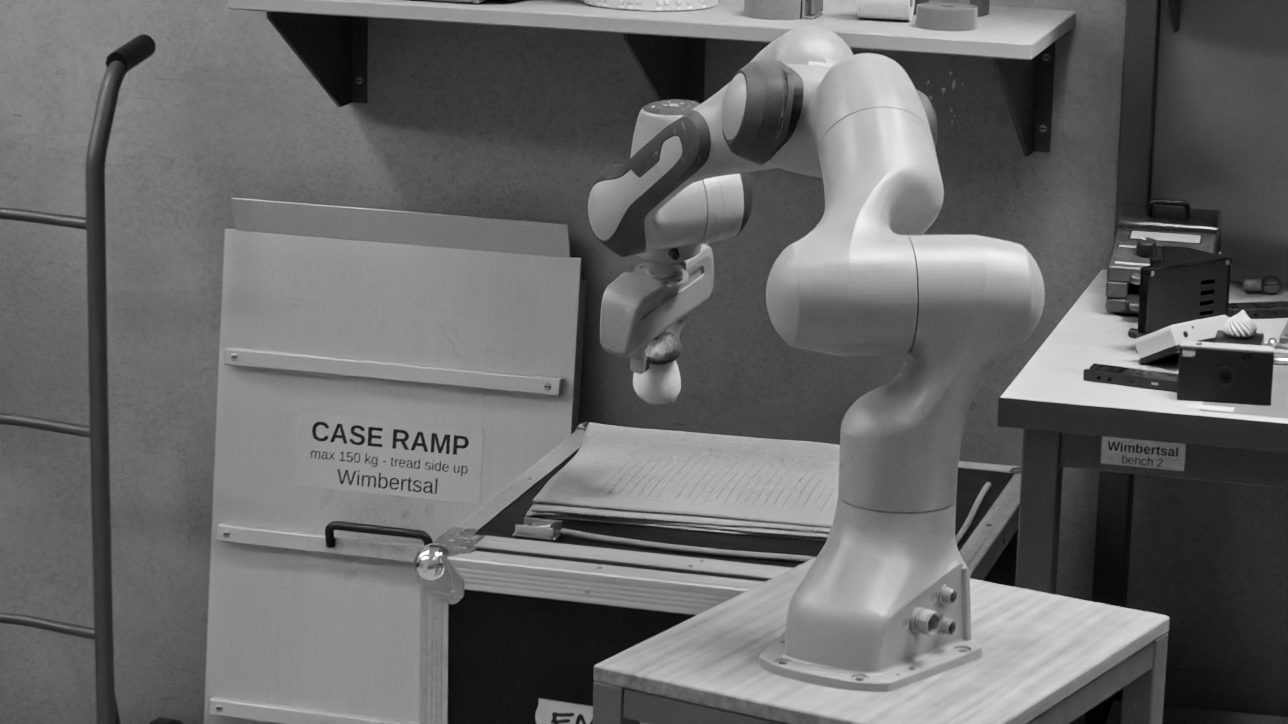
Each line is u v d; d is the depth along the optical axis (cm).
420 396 453.2
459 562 383.1
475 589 383.3
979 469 425.8
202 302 465.3
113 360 470.9
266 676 462.8
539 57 444.4
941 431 313.9
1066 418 361.2
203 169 461.0
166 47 458.7
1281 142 416.5
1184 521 433.9
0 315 474.3
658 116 379.9
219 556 463.1
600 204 372.9
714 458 421.5
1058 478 368.0
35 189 468.6
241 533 460.0
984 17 415.3
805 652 312.7
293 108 455.5
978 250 312.6
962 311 310.9
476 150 449.6
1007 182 430.9
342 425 456.6
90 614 480.5
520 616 382.6
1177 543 434.8
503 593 382.4
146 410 471.1
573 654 381.8
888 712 303.0
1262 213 419.0
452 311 451.0
